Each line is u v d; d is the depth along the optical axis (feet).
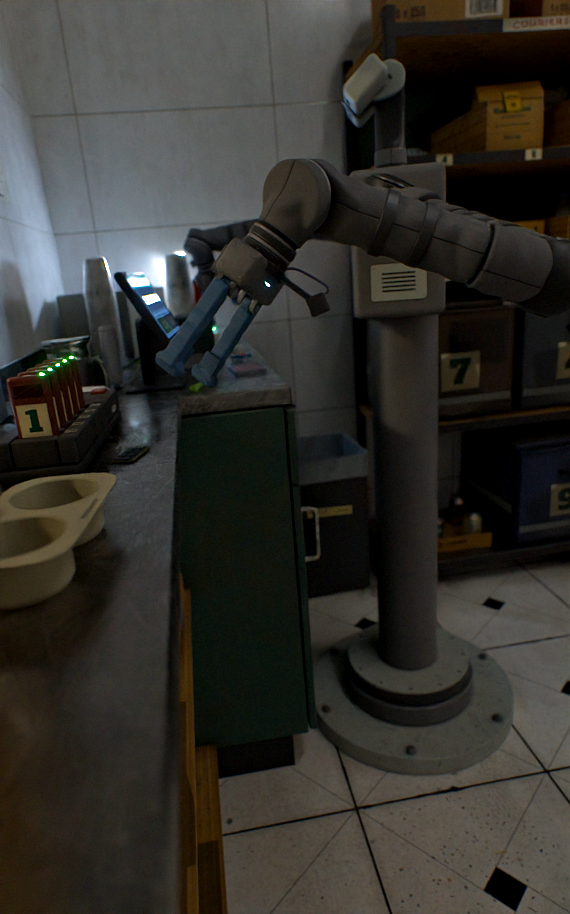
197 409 3.787
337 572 6.989
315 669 5.548
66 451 2.299
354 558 6.980
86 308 5.864
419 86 6.605
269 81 6.405
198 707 4.391
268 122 6.523
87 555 1.659
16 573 1.374
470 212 2.800
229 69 6.315
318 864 3.895
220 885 3.454
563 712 4.988
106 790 0.882
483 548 7.047
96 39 6.061
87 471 2.411
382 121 3.851
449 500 7.604
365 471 6.682
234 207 6.733
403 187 3.162
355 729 4.789
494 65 6.199
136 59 6.163
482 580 7.110
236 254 2.251
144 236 6.684
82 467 2.346
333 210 2.292
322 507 6.701
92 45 6.071
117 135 6.344
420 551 4.614
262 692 4.436
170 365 2.298
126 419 3.269
